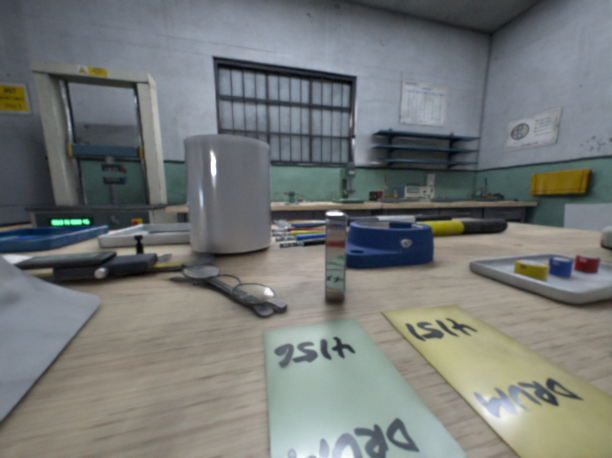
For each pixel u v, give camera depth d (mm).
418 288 161
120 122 1834
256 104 2105
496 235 372
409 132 2302
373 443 60
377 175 2477
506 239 339
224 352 96
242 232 245
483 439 62
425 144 2568
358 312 129
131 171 1904
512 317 123
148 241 299
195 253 262
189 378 82
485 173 2691
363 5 2168
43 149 1652
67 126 1510
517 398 73
